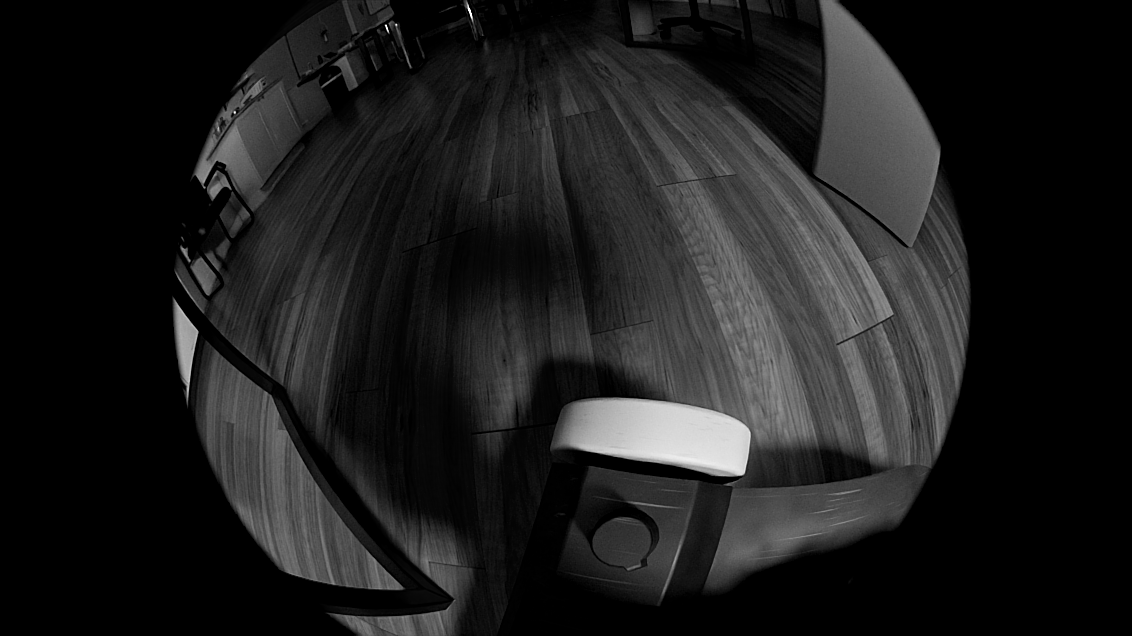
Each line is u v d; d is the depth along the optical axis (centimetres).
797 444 36.8
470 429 48.4
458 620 28.8
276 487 43.5
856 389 37.7
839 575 12.3
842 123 46.1
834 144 52.0
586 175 76.9
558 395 49.2
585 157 81.5
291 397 57.8
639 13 147.7
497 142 96.0
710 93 95.9
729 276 54.7
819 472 33.1
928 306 38.4
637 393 47.1
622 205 68.9
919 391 31.1
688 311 52.7
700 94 95.9
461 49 245.2
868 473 29.0
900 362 36.3
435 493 42.9
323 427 52.1
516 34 229.7
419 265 71.1
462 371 54.4
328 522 39.5
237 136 110.4
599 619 16.6
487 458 45.4
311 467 42.9
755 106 88.0
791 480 34.1
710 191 67.0
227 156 116.1
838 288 48.2
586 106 99.9
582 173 77.7
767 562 17.6
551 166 81.8
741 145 75.4
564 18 253.1
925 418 27.4
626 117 91.1
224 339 40.2
